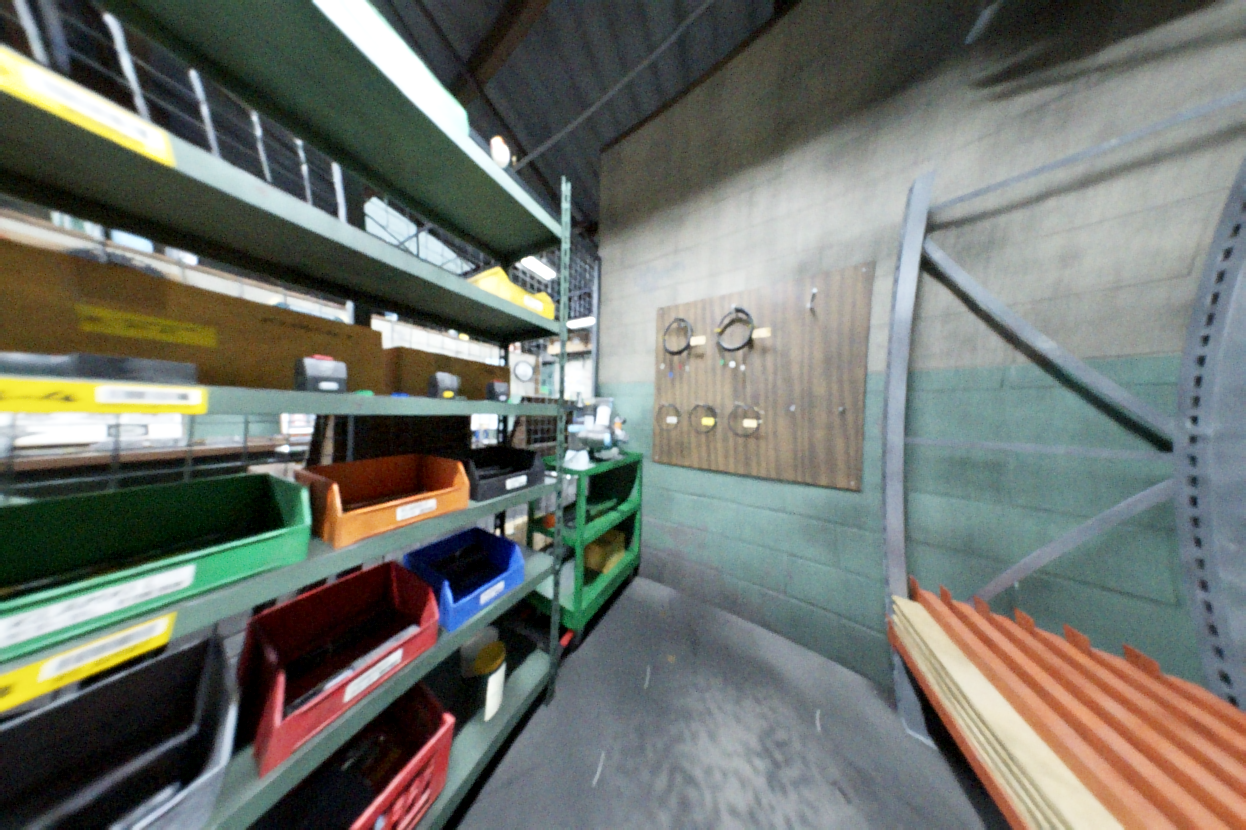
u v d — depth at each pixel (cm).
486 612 76.7
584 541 116.6
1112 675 80.3
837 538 120.8
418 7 186.5
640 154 173.5
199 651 61.2
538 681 95.4
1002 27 107.0
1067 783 61.6
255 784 49.9
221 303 56.3
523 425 140.6
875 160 117.6
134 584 40.4
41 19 272.6
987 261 103.0
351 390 68.7
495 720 85.7
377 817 64.0
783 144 133.6
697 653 120.1
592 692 103.5
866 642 117.3
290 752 52.0
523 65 210.1
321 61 61.7
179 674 60.4
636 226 174.6
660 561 164.0
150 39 62.8
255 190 44.8
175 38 64.4
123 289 51.1
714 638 128.0
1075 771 62.5
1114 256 94.1
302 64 62.9
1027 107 102.8
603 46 196.5
